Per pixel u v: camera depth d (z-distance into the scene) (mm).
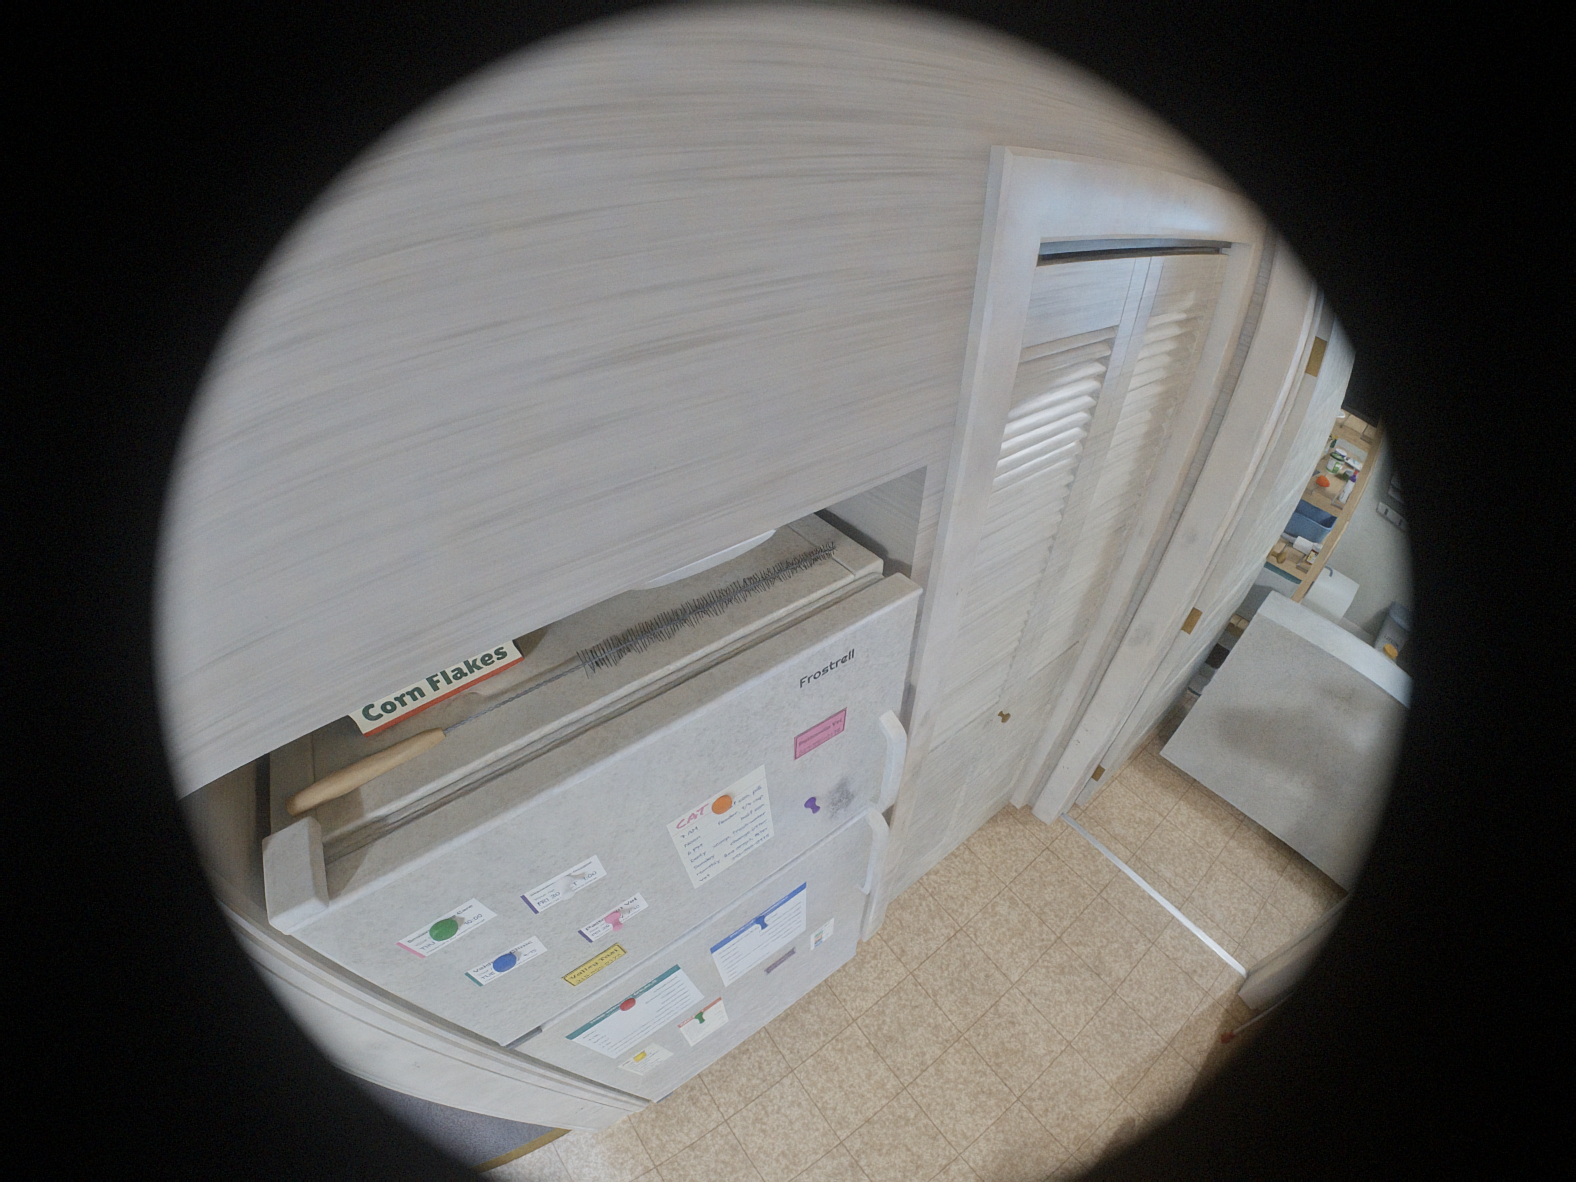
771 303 418
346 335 273
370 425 306
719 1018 1250
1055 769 1977
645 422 413
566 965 689
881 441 576
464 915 516
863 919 1725
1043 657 1441
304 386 273
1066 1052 1551
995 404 629
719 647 634
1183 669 1907
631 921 722
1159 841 2053
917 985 1747
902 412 571
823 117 354
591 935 681
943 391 590
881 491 732
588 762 518
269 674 340
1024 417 790
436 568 378
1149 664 1527
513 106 254
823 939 1358
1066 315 693
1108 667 1628
